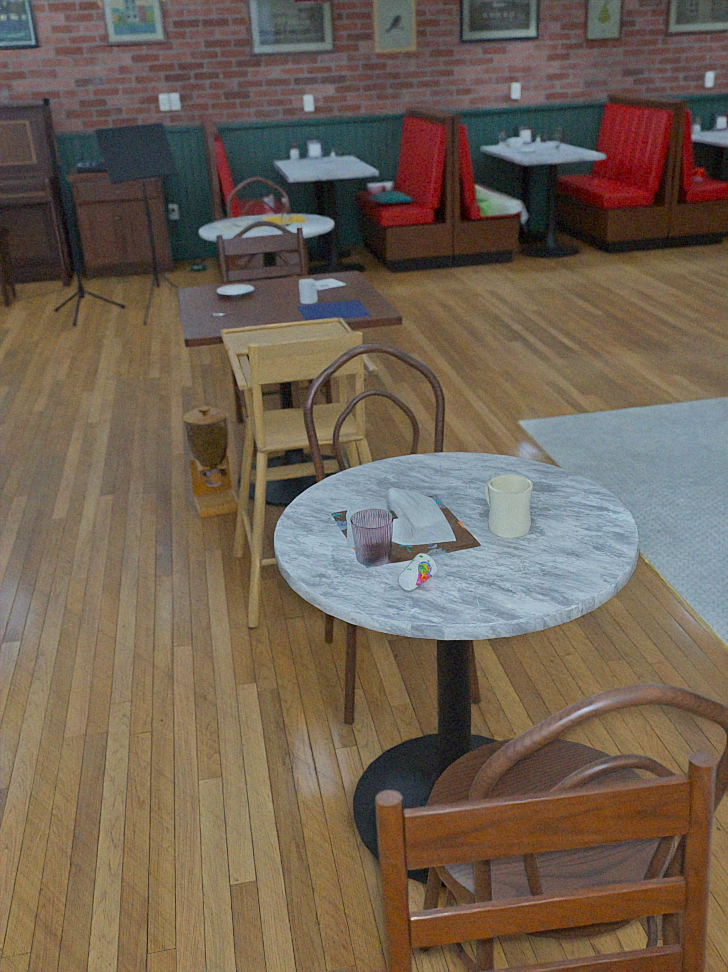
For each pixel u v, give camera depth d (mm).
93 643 2871
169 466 4054
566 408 4463
